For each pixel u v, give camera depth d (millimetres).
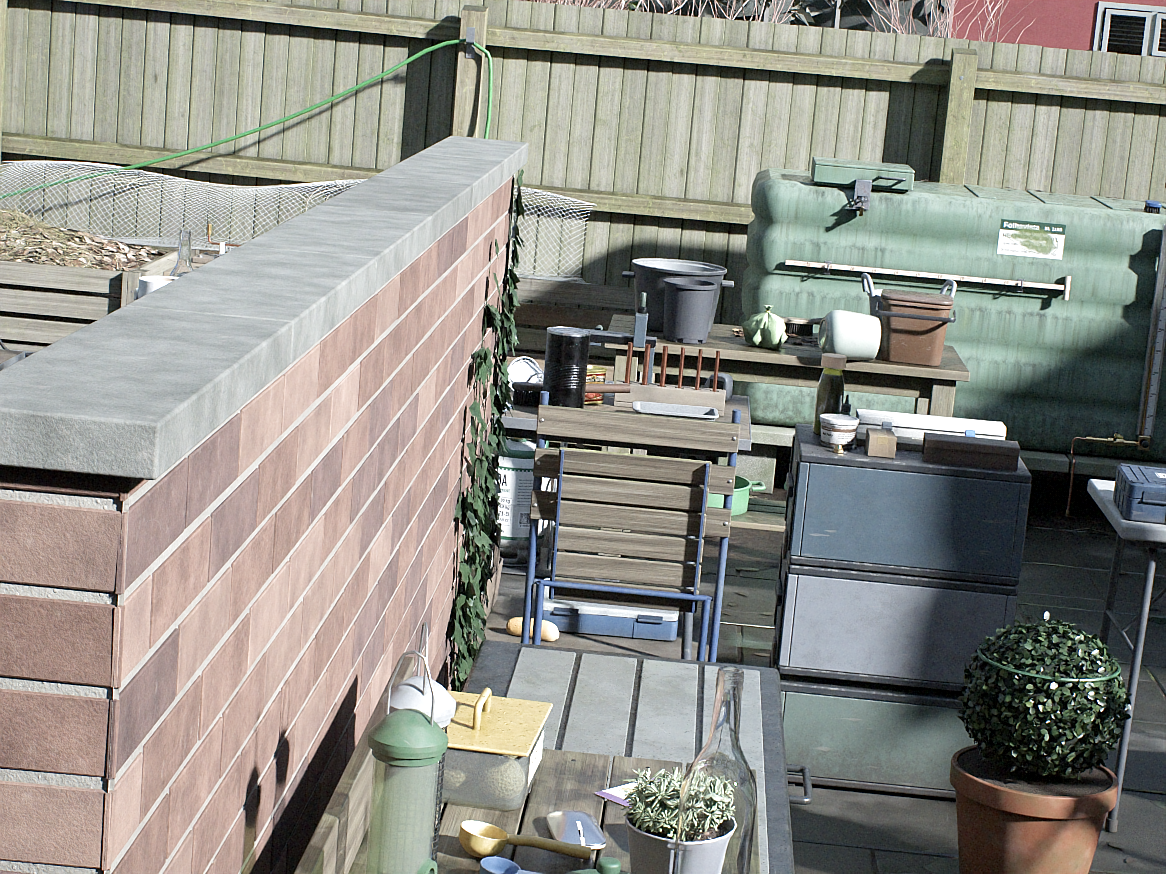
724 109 9889
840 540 5613
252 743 2496
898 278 8941
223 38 9957
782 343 7349
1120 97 9738
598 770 3197
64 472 1823
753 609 7357
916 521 5594
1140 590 8049
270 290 2548
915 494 5582
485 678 4325
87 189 9724
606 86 9900
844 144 9885
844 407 5777
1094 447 9015
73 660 1849
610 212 9991
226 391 2041
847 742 5700
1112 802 4974
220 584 2234
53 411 1802
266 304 2444
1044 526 8935
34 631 1847
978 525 5587
